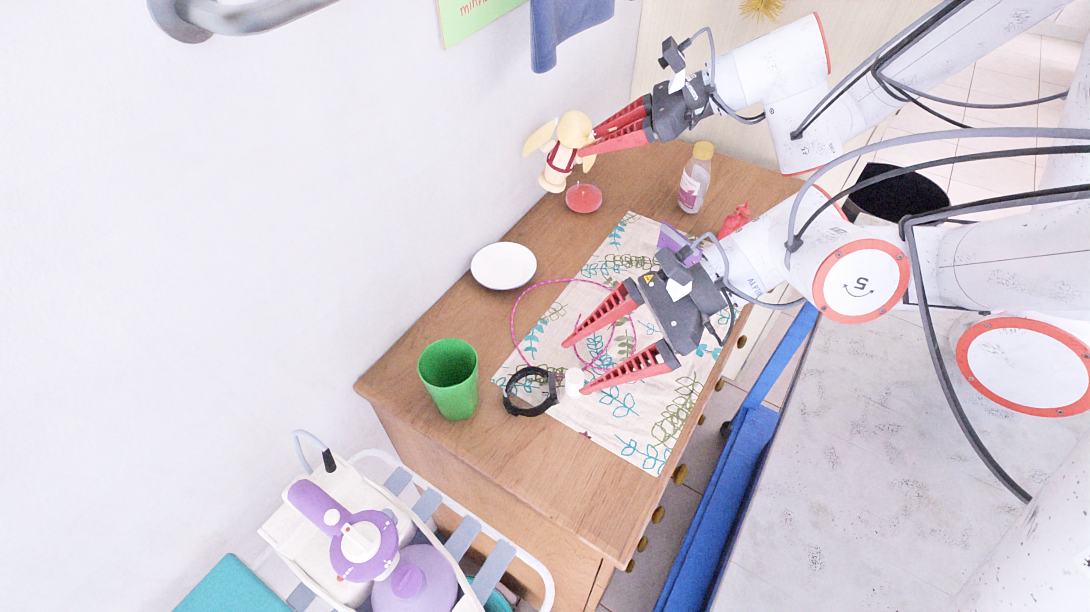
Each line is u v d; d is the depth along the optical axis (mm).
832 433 637
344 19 473
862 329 740
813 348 719
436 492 622
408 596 469
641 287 633
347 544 450
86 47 327
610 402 690
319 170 520
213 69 396
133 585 542
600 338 759
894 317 753
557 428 669
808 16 631
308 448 698
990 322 523
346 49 488
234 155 439
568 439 659
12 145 317
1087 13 3124
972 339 545
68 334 388
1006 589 197
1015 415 649
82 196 359
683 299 592
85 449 436
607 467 634
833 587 527
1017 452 618
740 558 546
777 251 521
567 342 678
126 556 518
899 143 298
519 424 673
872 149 313
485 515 846
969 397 667
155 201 401
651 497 610
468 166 738
